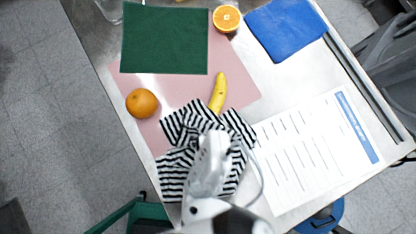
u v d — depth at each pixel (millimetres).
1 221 1327
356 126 548
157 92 559
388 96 932
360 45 1199
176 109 552
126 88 560
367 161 535
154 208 1129
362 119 552
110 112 1429
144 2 589
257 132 545
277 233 508
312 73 570
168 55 574
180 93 559
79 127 1412
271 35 574
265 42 575
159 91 560
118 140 1401
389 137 545
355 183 527
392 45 945
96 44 580
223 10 563
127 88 560
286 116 551
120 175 1366
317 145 540
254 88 562
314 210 517
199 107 524
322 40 585
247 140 525
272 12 591
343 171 531
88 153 1387
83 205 1337
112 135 1405
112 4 595
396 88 885
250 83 564
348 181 527
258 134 544
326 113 553
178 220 511
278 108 555
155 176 527
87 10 595
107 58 574
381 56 961
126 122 547
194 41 580
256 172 529
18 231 1313
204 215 335
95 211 1332
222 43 581
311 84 566
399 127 549
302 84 565
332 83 566
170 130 536
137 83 563
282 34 579
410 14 938
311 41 578
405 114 935
